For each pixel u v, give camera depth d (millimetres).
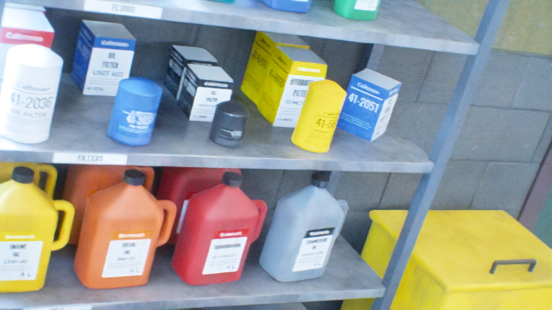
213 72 2340
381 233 2990
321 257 2570
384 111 2511
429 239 2949
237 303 2431
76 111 2189
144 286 2345
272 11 2119
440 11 2858
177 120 2300
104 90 2309
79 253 2288
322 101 2290
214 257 2387
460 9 2889
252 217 2392
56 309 2183
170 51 2513
